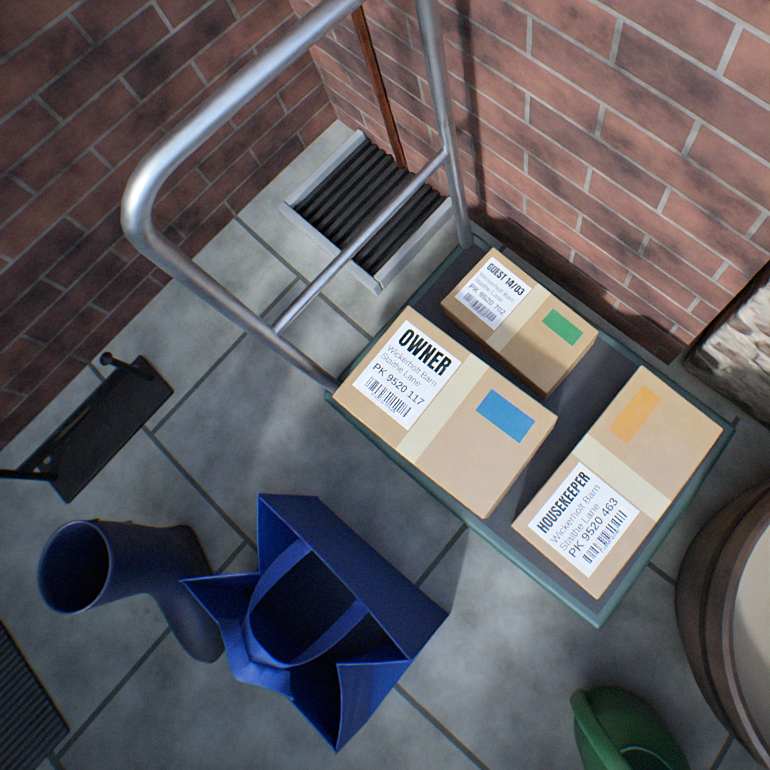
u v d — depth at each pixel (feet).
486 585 3.676
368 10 3.265
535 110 2.916
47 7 2.630
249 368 4.215
